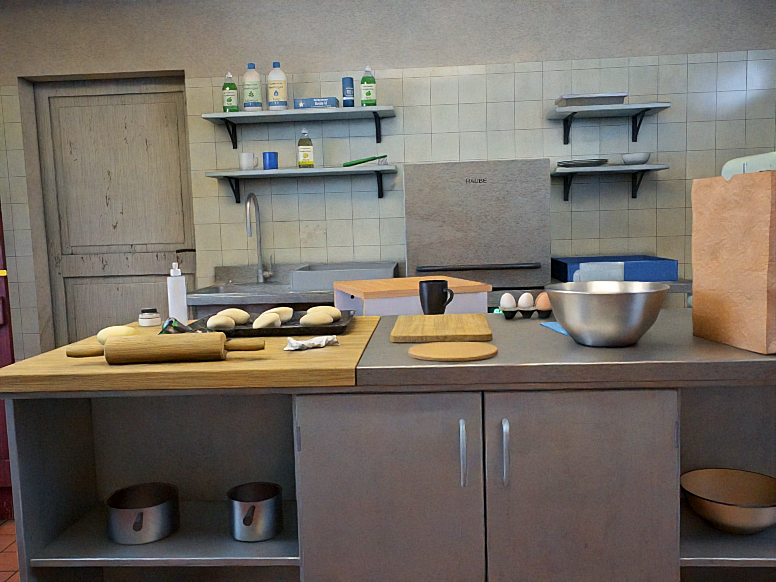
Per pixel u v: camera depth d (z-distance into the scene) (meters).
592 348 1.563
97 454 1.907
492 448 1.468
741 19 3.830
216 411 1.873
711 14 3.837
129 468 1.905
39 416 1.650
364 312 2.411
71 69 4.091
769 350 1.430
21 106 4.149
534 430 1.458
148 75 4.183
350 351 1.623
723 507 1.557
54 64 4.094
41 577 1.645
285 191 4.082
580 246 4.006
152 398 1.881
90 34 4.063
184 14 4.017
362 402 1.476
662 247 3.978
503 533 1.485
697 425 1.795
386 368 1.445
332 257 4.104
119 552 1.616
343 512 1.503
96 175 4.334
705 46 3.855
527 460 1.466
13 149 4.159
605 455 1.454
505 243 3.337
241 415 1.870
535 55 3.917
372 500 1.496
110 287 4.401
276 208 4.095
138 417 1.889
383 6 3.942
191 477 1.896
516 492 1.474
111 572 1.939
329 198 4.069
